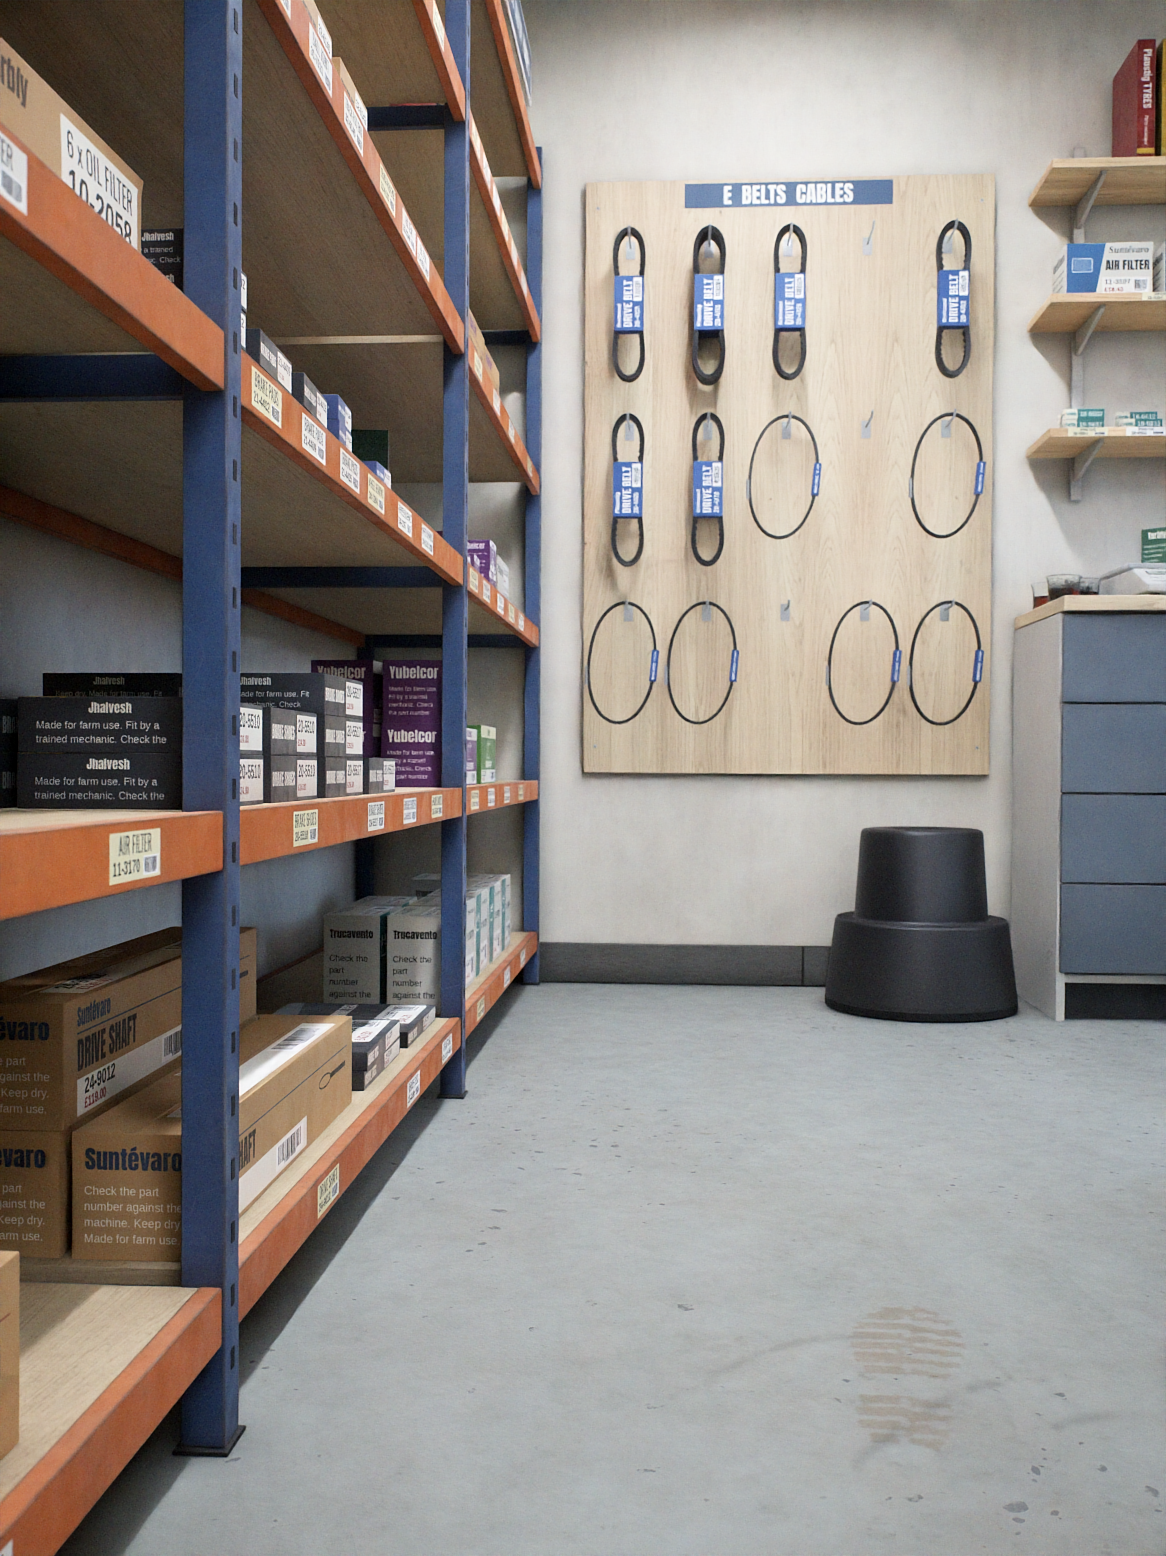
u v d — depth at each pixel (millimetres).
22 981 1299
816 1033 2899
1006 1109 2264
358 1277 1507
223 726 1114
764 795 3517
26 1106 1183
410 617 3116
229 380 1115
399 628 3370
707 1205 1761
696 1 3506
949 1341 1348
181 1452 1116
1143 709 3021
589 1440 1146
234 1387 1144
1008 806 3477
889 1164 1947
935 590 3460
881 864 3140
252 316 2214
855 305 3465
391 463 3291
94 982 1295
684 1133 2105
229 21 1109
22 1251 1184
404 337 2346
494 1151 2001
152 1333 1029
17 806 1179
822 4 3485
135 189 1055
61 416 1322
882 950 3074
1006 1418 1189
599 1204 1762
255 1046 1540
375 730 2391
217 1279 1119
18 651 1745
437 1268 1535
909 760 3469
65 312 1016
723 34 3502
